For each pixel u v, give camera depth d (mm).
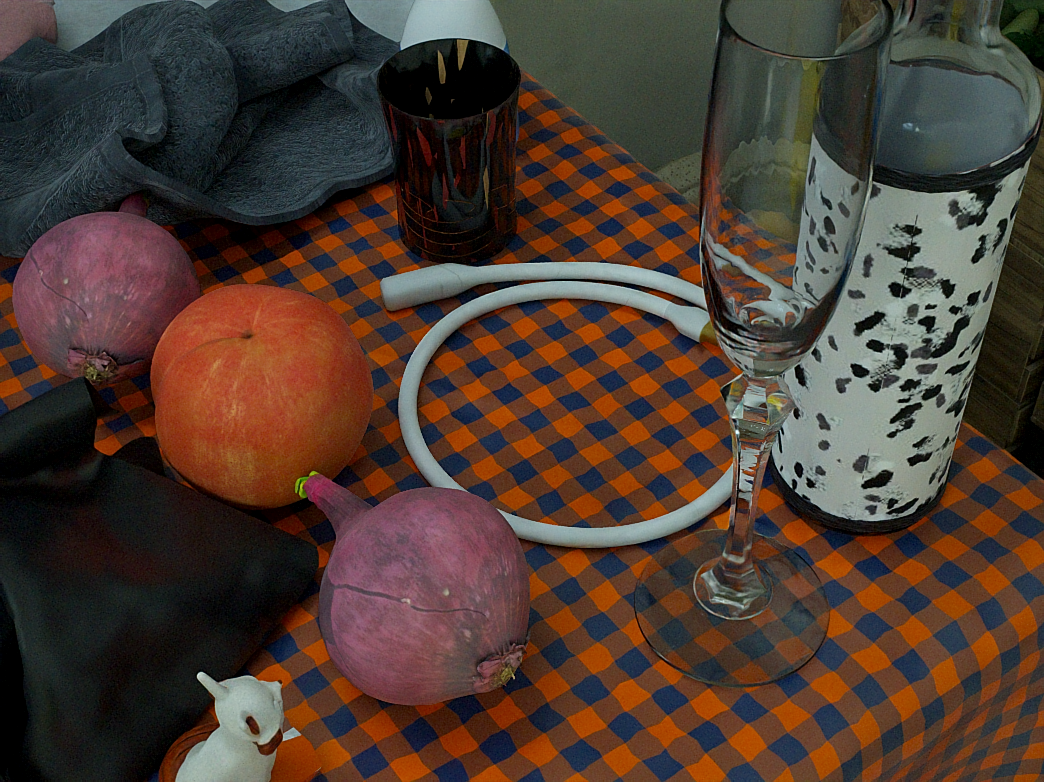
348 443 572
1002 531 577
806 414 549
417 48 677
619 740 517
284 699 533
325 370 556
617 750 514
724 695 532
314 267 696
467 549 492
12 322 676
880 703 529
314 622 557
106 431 625
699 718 524
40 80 724
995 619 552
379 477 607
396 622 486
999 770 611
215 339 560
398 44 743
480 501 514
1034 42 1455
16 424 518
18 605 477
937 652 541
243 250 707
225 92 719
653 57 1435
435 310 672
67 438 528
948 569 566
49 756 487
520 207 724
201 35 719
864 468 549
